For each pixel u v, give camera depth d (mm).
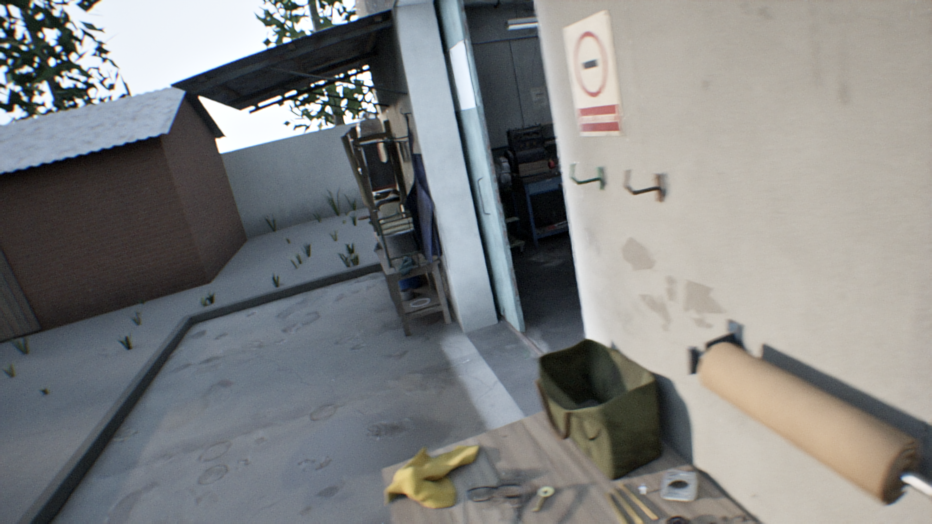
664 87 938
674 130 951
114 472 2929
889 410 657
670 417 1295
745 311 910
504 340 3976
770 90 706
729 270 921
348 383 3696
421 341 4217
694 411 1174
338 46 3994
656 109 983
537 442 1439
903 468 557
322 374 3909
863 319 666
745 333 926
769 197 776
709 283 990
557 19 1241
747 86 746
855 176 617
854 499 756
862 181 609
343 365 4009
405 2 3274
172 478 2800
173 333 5238
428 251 3983
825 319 734
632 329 1362
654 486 1187
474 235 4036
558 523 1128
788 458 894
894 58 516
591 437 1333
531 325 4161
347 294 5845
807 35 615
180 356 4813
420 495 1238
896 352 626
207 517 2429
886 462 546
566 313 4274
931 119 499
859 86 570
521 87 6374
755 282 863
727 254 914
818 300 738
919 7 470
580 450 1366
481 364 3658
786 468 906
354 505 2414
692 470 1213
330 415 3289
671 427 1304
